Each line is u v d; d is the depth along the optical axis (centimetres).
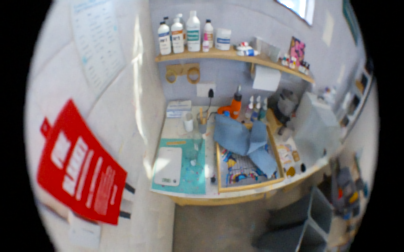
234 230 100.8
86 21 9.5
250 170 57.6
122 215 25.0
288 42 52.0
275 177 52.8
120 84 34.4
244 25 52.9
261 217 105.0
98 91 22.4
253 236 91.5
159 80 77.0
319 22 26.7
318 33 33.8
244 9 46.0
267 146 66.5
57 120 5.7
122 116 37.4
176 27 42.3
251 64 61.5
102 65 22.3
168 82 76.6
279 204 109.7
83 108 16.6
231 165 57.0
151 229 51.2
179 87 86.3
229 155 64.4
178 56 50.0
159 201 71.3
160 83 79.5
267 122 84.2
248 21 50.7
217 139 66.3
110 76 27.4
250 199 104.0
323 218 29.5
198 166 63.9
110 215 18.8
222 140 66.5
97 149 19.0
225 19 52.2
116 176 26.1
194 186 56.7
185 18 52.4
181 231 102.1
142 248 35.3
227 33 47.9
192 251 86.6
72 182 8.3
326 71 51.1
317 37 36.7
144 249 36.7
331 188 48.9
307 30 38.3
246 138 66.4
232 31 56.8
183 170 62.3
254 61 49.3
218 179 52.7
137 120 49.7
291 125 65.7
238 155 60.3
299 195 107.4
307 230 31.4
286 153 64.9
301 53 51.4
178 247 88.8
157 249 51.1
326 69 49.9
